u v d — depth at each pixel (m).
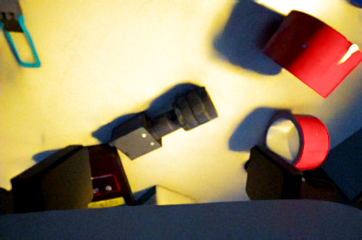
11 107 0.220
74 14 0.183
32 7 0.172
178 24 0.211
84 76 0.219
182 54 0.233
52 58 0.200
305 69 0.190
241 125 0.336
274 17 0.233
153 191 0.367
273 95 0.312
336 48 0.178
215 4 0.208
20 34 0.181
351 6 0.250
